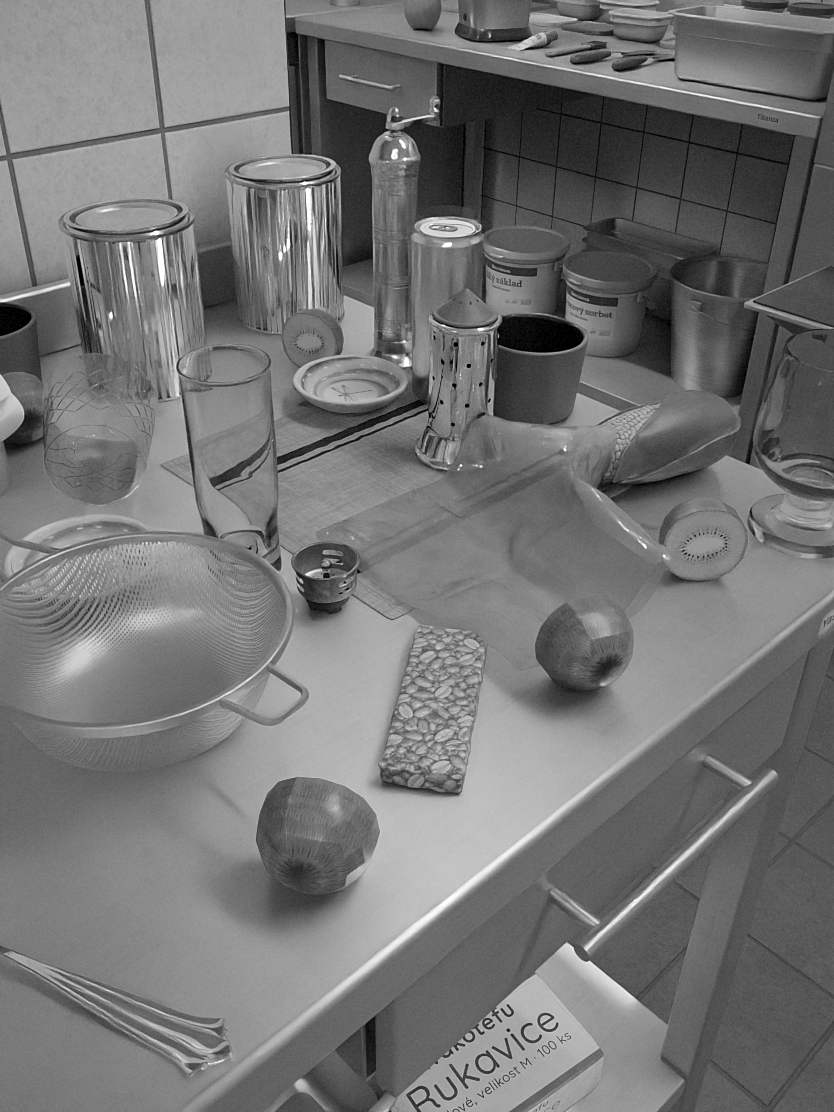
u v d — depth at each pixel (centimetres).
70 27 88.7
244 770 55.1
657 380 255.7
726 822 67.2
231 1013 43.8
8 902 48.2
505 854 51.0
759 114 194.1
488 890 50.6
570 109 309.4
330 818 45.9
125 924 47.3
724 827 67.0
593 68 220.6
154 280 84.4
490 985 62.4
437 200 340.3
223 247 106.1
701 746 70.4
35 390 81.1
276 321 101.6
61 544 70.0
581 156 312.9
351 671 61.7
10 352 85.5
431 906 48.3
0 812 52.6
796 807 170.5
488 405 79.2
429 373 79.0
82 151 93.9
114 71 92.8
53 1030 43.1
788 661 67.6
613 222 300.0
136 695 59.6
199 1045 42.5
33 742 53.3
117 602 61.8
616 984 121.5
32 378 81.9
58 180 93.5
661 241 292.5
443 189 340.1
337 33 264.9
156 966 45.6
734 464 82.7
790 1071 134.0
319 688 60.5
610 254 270.8
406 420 87.8
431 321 76.1
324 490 78.4
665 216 300.1
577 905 61.8
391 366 91.3
